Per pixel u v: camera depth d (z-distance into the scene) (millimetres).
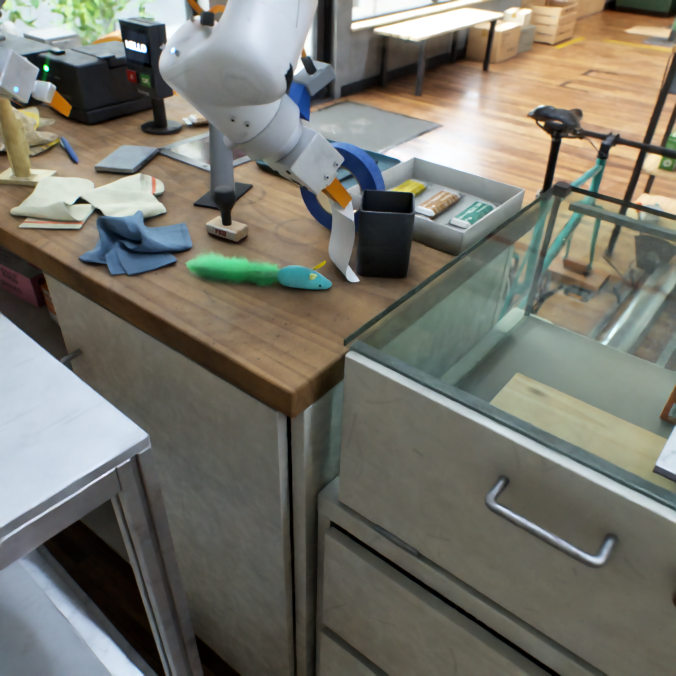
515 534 598
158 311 749
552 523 560
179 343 738
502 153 3900
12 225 913
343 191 743
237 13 518
